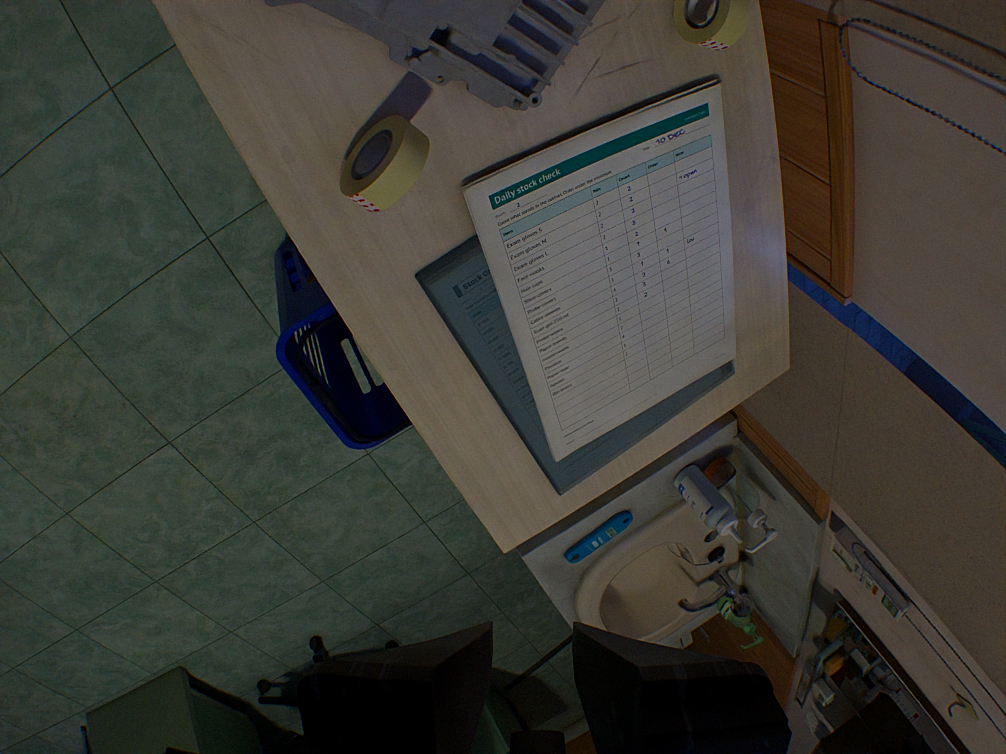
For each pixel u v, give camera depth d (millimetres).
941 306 555
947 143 442
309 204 404
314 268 432
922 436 645
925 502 694
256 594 2063
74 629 1792
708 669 130
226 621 2080
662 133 476
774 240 612
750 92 496
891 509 782
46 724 1998
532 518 701
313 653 2395
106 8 958
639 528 1262
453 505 2215
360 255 441
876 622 1051
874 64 468
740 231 585
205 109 1180
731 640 2392
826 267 699
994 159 402
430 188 435
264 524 1899
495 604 2712
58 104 1016
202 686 2243
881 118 500
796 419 930
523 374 566
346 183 380
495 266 485
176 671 2098
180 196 1262
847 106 522
